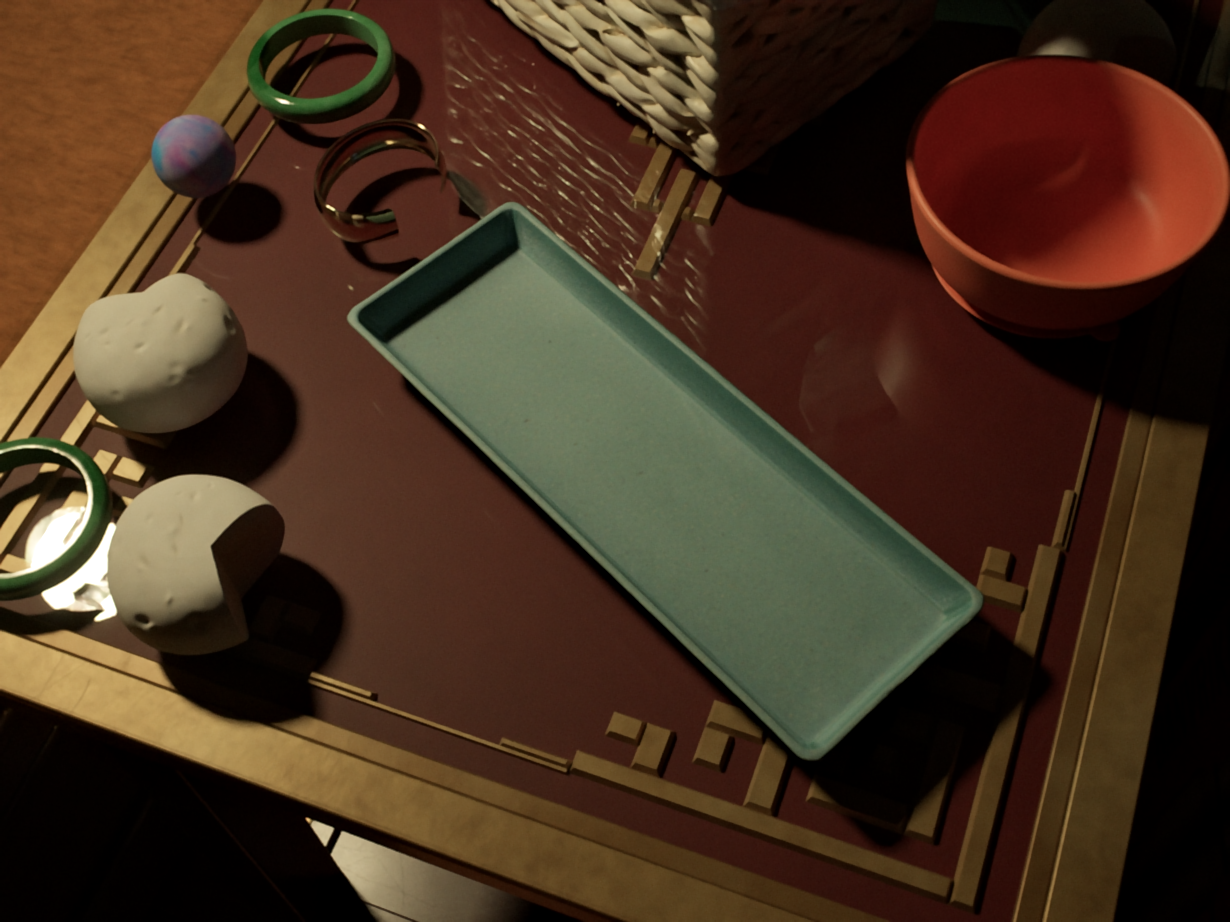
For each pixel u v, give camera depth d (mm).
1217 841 780
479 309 606
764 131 638
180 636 510
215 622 508
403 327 602
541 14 670
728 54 572
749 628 524
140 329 561
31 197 877
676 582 535
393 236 632
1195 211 584
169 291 572
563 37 662
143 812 991
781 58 604
